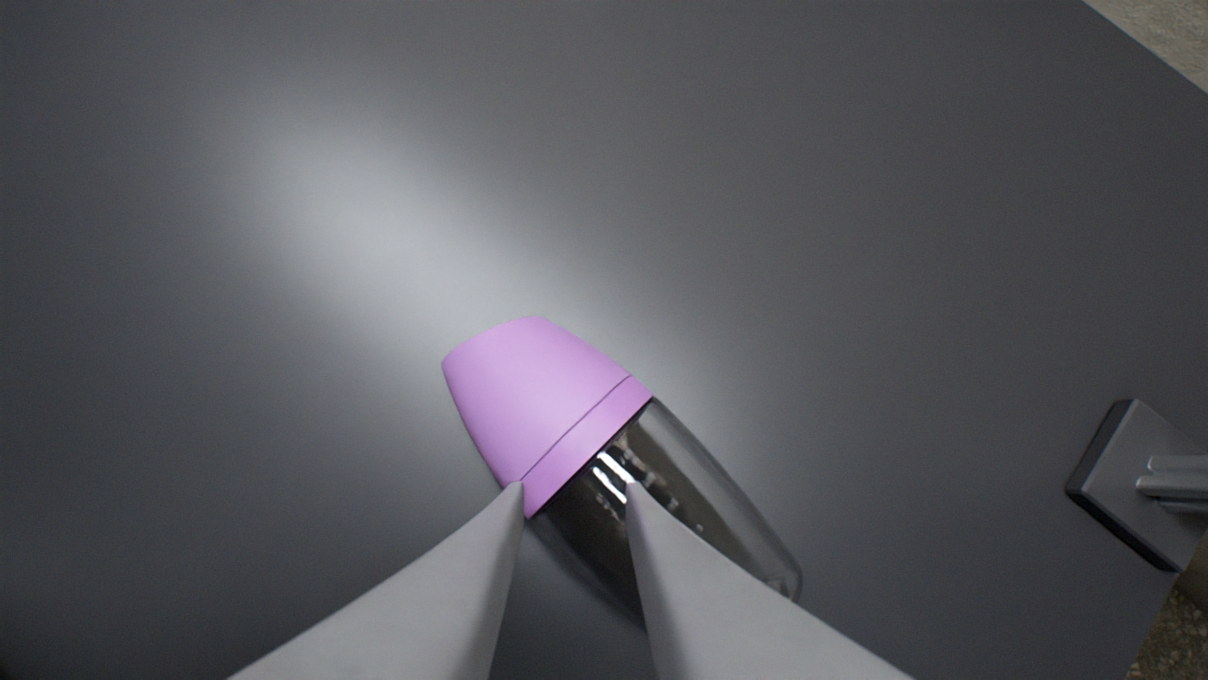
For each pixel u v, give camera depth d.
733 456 0.284
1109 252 0.325
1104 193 0.332
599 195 0.305
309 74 0.304
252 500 0.261
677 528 0.116
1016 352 0.308
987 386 0.303
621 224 0.303
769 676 0.065
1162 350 0.316
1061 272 0.320
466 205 0.297
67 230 0.277
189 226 0.283
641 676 0.261
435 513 0.267
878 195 0.319
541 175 0.304
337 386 0.274
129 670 0.244
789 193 0.315
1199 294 0.324
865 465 0.289
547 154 0.307
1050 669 0.277
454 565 0.095
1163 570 0.292
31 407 0.261
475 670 0.080
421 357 0.280
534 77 0.315
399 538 0.263
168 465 0.261
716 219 0.308
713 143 0.316
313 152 0.296
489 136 0.306
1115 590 0.288
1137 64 0.352
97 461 0.259
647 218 0.305
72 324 0.269
